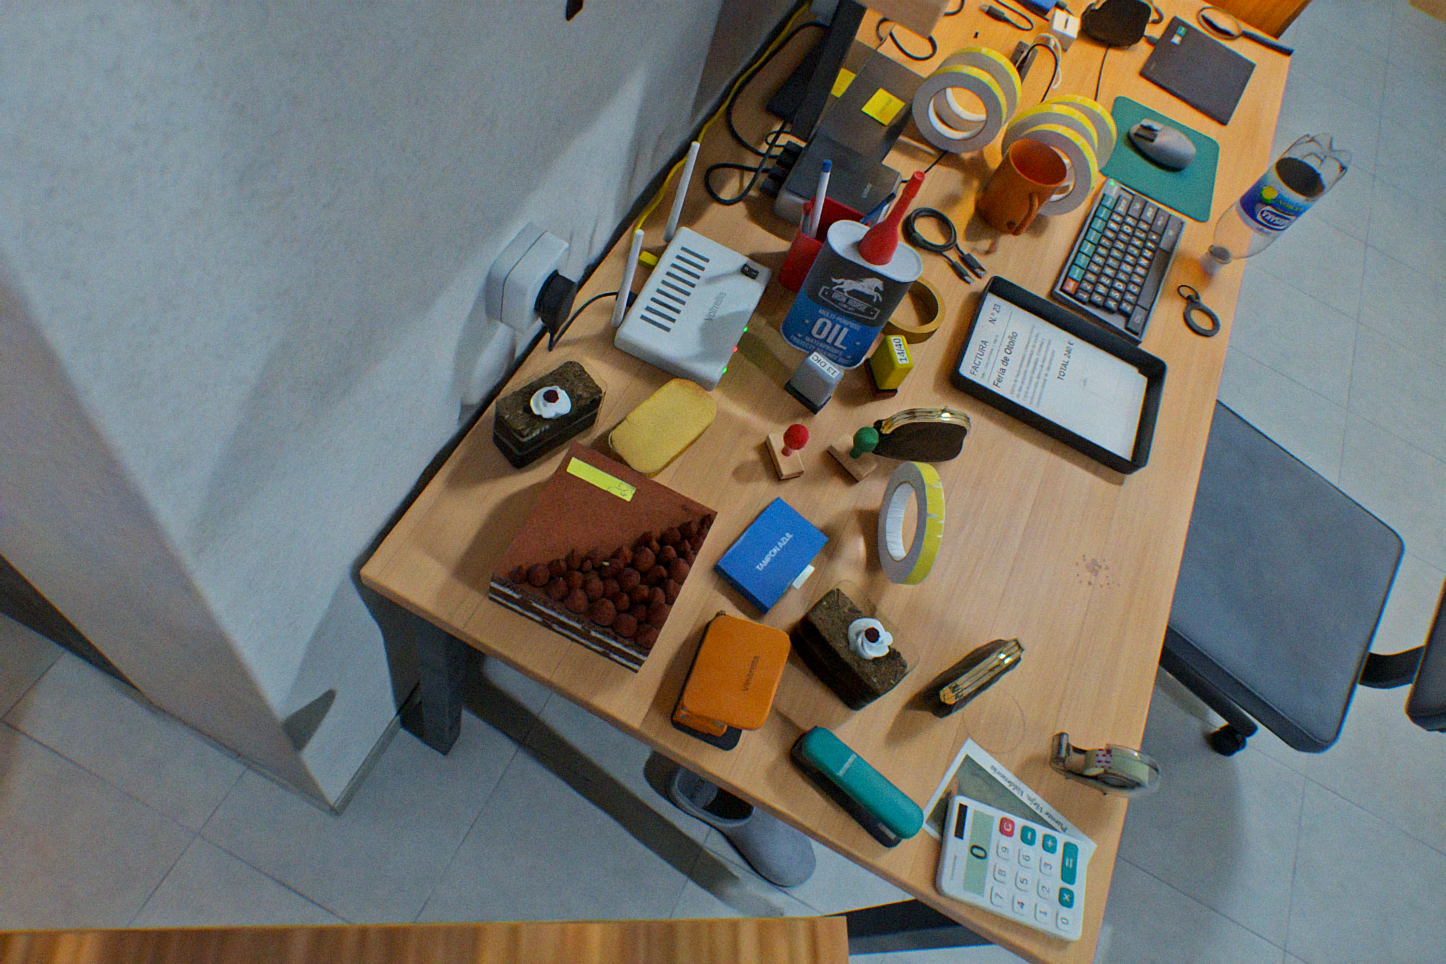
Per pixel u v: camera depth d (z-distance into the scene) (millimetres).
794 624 943
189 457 529
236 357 520
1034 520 1071
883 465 1058
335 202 531
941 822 882
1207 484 1546
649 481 901
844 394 1093
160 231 413
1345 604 1500
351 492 789
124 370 439
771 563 950
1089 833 911
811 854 1527
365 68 491
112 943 575
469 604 877
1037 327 1205
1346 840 1812
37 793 1364
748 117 1277
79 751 1400
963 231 1269
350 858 1415
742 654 860
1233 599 1452
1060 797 921
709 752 864
